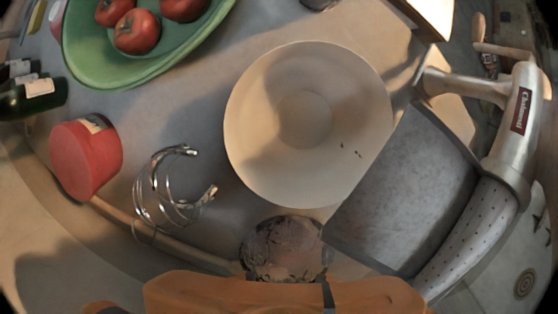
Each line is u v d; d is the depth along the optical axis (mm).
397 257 163
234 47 223
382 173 156
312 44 169
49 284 92
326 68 218
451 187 136
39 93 124
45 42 138
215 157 279
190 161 278
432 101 253
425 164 142
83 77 142
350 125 255
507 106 85
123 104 235
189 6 159
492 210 83
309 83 238
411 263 159
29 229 120
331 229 178
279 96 245
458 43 874
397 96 260
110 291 194
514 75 67
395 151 150
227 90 245
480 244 85
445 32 208
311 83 238
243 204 313
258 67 182
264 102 240
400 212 156
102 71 163
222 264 343
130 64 191
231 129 205
